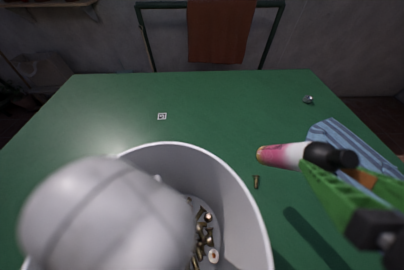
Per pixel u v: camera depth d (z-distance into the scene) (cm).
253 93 90.7
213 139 68.9
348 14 129.2
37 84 151.1
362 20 133.0
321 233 45.8
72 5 107.8
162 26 135.8
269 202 51.5
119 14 128.1
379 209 10.9
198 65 167.6
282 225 47.2
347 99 204.1
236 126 73.9
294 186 54.9
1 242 45.0
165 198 8.6
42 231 6.5
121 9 125.2
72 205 7.0
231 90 92.9
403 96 197.5
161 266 6.0
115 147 66.5
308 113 79.3
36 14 127.7
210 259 37.9
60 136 70.7
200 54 125.8
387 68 172.3
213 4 98.0
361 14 129.3
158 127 73.8
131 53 155.9
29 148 66.5
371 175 16.8
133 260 5.9
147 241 6.5
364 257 42.1
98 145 67.3
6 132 171.5
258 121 75.9
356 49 154.1
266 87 94.6
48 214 6.7
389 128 170.6
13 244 44.7
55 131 72.7
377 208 11.9
